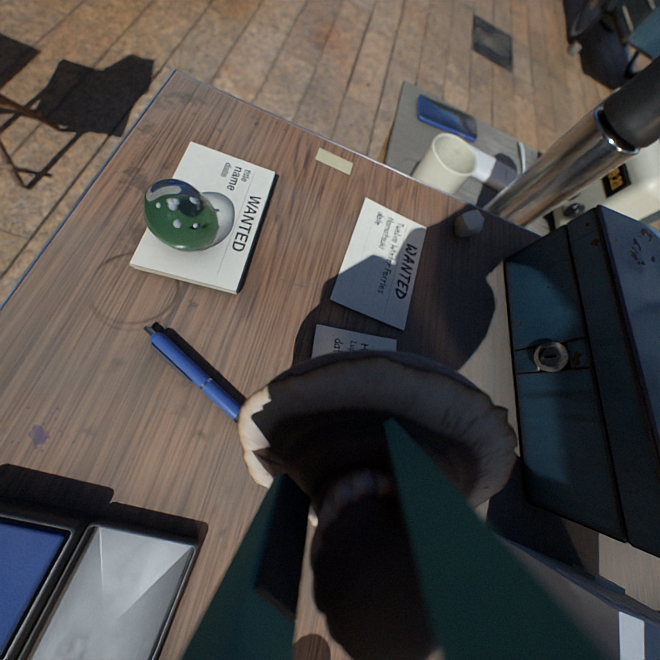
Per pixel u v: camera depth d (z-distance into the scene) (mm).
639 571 218
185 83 230
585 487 169
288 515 77
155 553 136
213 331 178
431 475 54
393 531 64
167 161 204
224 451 160
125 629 126
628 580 212
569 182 315
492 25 2147
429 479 53
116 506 140
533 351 223
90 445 144
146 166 198
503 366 239
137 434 151
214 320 180
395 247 241
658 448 142
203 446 158
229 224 194
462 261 262
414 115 504
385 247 238
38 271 160
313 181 239
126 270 174
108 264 172
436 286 244
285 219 219
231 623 52
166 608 132
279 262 206
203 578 141
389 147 464
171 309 175
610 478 158
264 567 61
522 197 359
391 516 66
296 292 203
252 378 177
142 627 128
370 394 81
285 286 202
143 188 193
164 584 134
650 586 216
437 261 253
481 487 97
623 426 157
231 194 202
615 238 188
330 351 195
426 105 509
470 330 240
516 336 242
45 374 147
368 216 242
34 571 116
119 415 151
